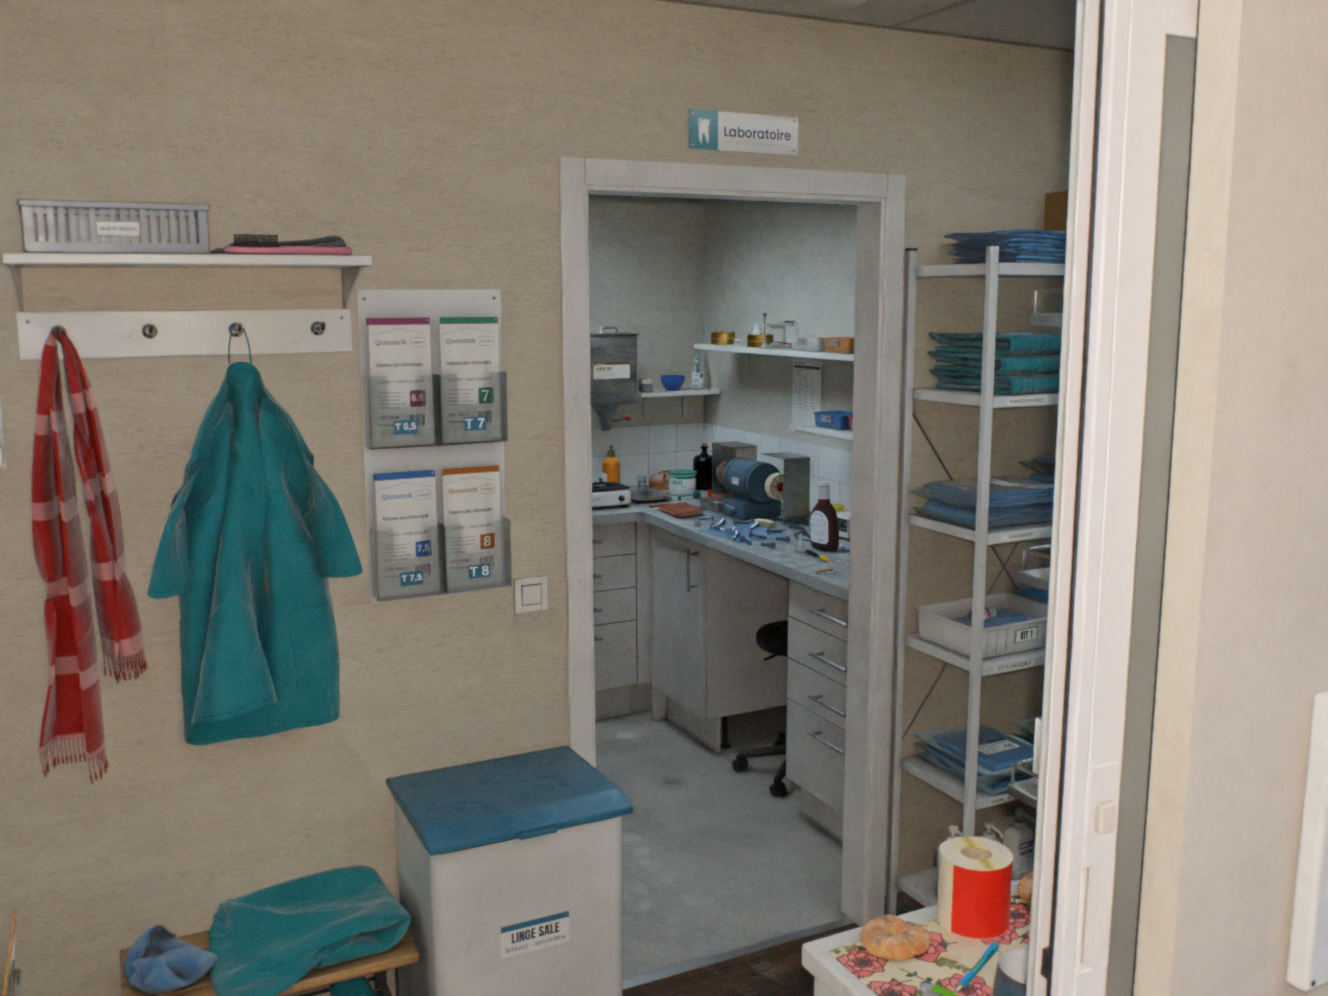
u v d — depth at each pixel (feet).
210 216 7.435
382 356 7.960
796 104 9.214
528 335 8.502
